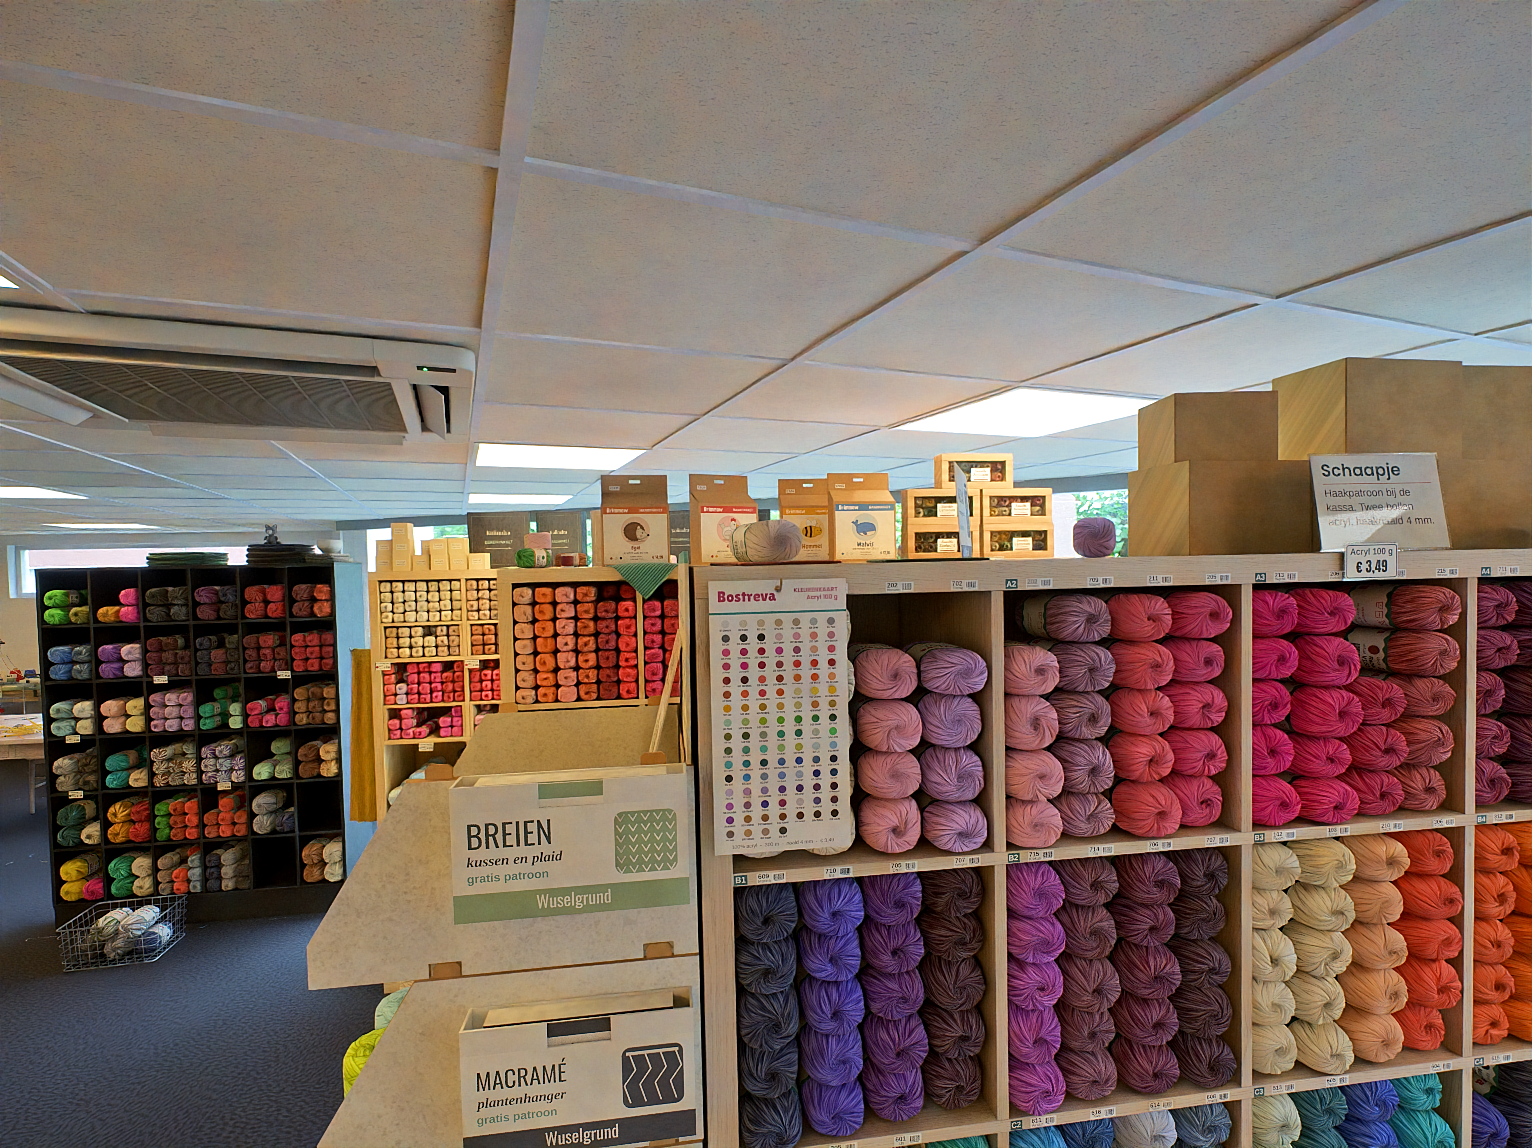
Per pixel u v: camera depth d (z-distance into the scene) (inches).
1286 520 48.39
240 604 151.01
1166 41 24.87
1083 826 38.23
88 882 149.01
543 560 83.39
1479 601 41.18
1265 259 43.59
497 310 48.80
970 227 38.55
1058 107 28.40
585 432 95.36
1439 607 40.11
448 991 33.54
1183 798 39.40
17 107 27.07
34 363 53.21
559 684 85.06
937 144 30.76
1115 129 29.95
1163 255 42.69
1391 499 44.31
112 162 30.80
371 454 109.71
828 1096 36.60
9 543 293.40
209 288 44.62
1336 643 39.20
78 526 248.07
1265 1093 39.79
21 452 101.51
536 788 31.91
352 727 129.42
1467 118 29.70
